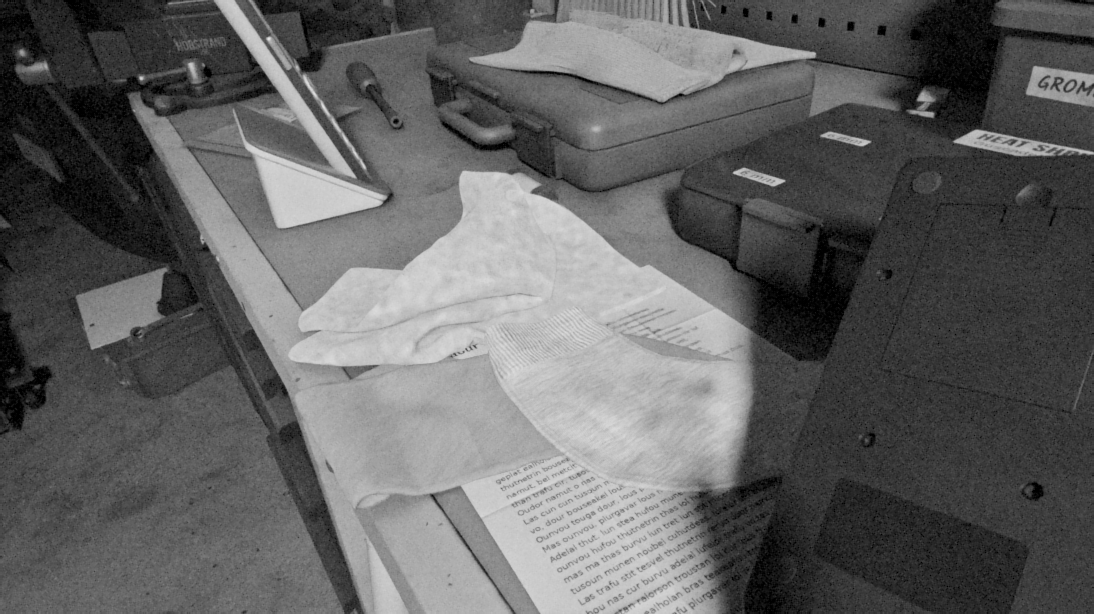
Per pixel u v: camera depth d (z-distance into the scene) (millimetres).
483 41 760
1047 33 451
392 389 334
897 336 218
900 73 734
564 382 330
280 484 1520
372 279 426
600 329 370
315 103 493
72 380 1915
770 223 377
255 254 489
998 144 419
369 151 661
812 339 357
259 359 731
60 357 2017
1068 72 448
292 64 476
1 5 3288
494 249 380
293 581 1304
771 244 382
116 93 1098
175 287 1797
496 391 332
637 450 292
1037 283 197
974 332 203
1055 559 170
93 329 1780
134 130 1134
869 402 216
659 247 454
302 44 882
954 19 672
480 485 287
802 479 220
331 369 365
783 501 221
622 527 264
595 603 237
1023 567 174
